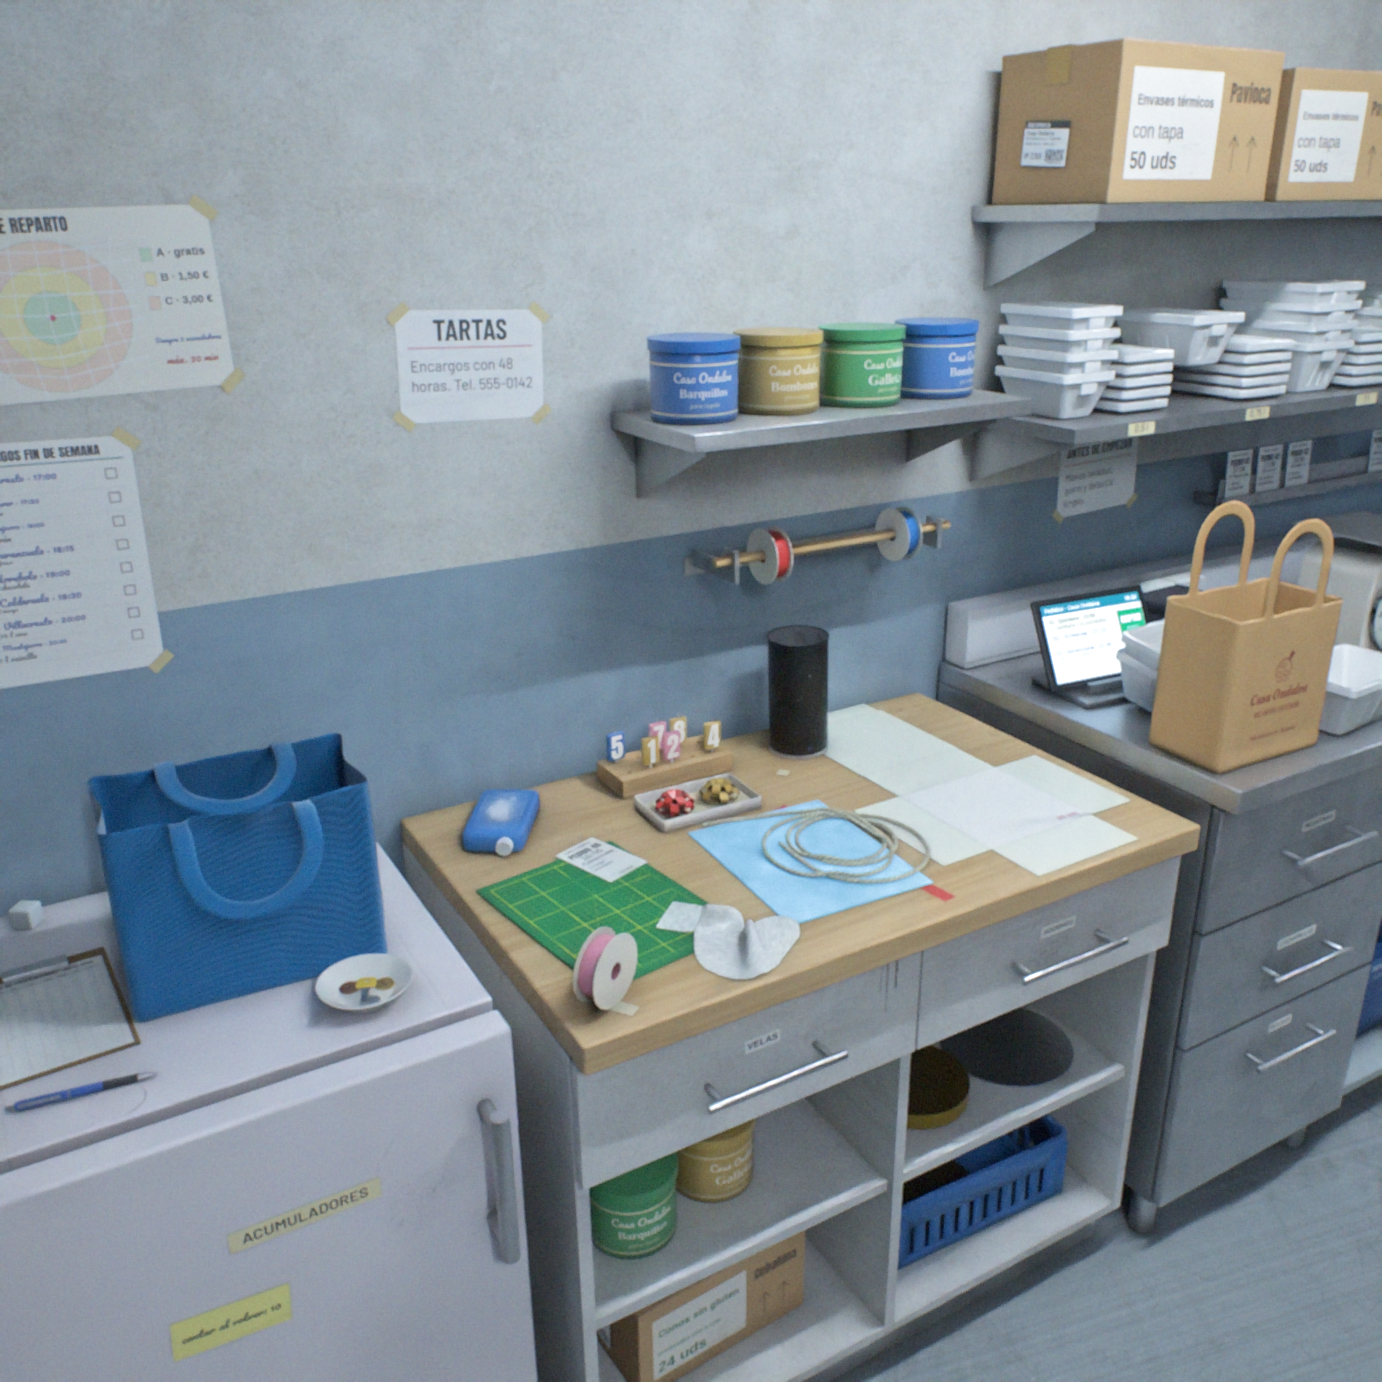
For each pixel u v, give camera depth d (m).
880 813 1.855
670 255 1.809
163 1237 1.245
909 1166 1.813
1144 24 2.123
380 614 1.753
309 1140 1.297
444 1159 1.395
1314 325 2.220
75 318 1.452
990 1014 1.737
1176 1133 2.063
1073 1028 2.109
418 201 1.607
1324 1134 2.426
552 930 1.559
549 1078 1.468
